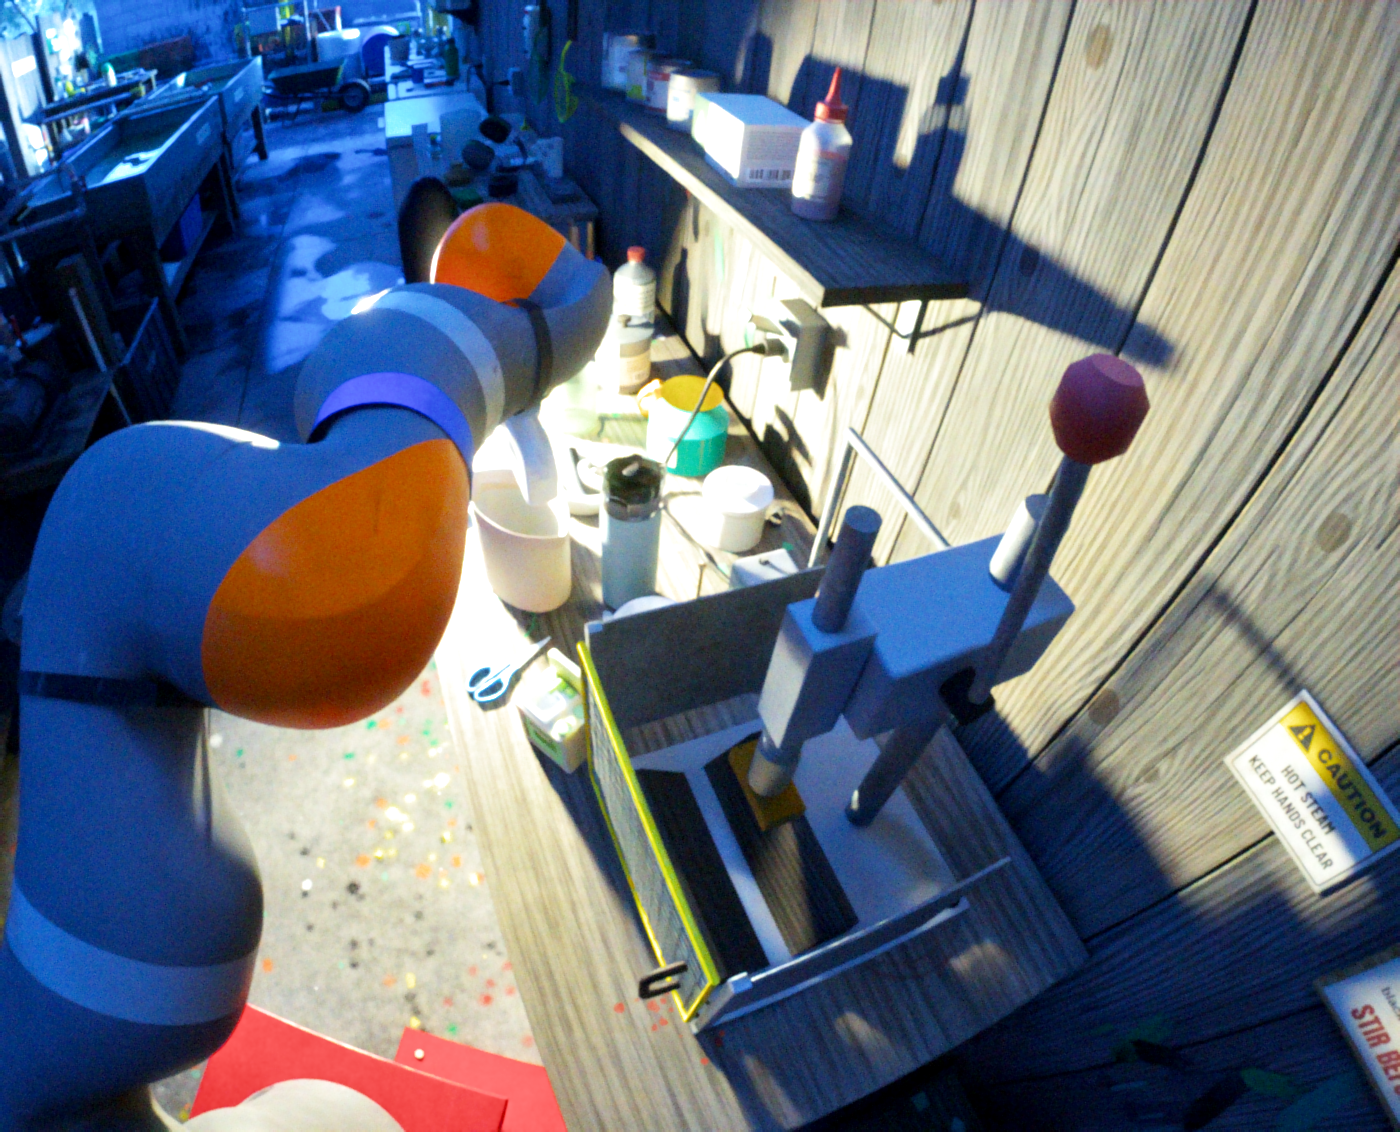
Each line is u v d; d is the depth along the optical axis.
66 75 5.001
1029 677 0.806
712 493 1.096
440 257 0.549
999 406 0.761
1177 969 0.615
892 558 1.040
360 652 0.280
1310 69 0.330
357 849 1.528
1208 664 0.559
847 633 0.440
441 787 1.675
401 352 0.389
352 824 1.570
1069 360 0.648
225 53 7.259
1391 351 0.348
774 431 1.311
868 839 0.816
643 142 1.040
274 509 0.271
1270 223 0.410
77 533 0.250
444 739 1.769
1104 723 0.698
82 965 0.203
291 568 0.264
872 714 0.480
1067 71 0.533
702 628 0.705
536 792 0.834
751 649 0.772
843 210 0.859
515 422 0.732
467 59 3.583
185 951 0.235
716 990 0.679
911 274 0.734
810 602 0.455
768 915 0.743
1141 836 0.661
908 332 0.869
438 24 7.654
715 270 1.384
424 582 0.309
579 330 0.558
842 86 0.851
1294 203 0.385
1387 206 0.318
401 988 1.319
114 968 0.210
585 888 0.758
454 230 0.548
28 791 0.222
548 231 0.584
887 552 1.050
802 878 0.742
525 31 2.189
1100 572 0.672
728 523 1.099
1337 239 0.363
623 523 0.889
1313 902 0.456
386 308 0.415
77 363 2.482
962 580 0.508
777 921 0.736
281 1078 0.542
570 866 0.774
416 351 0.396
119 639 0.252
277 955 1.311
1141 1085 0.661
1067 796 0.769
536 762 0.862
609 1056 0.628
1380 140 0.305
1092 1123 0.753
